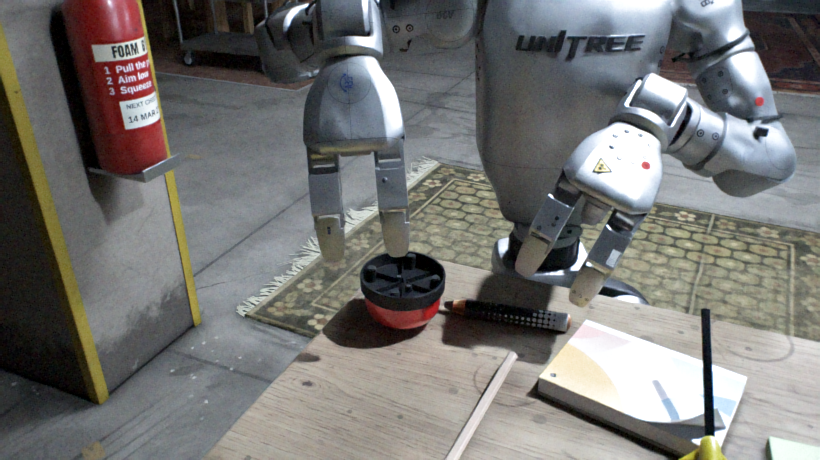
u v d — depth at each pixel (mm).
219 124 3727
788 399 582
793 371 615
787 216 2728
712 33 719
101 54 1386
